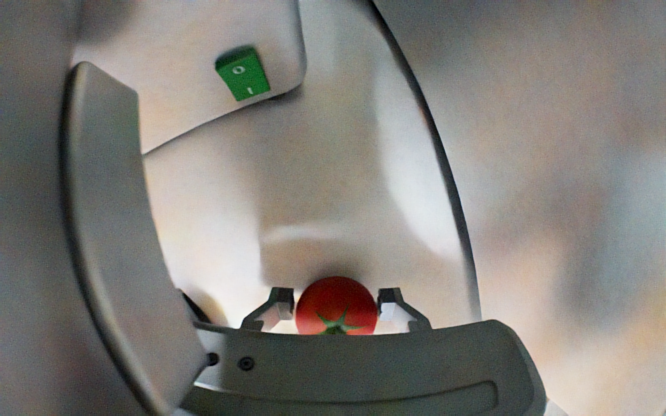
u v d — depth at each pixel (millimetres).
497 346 90
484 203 139
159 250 65
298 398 77
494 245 137
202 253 184
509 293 127
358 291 149
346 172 186
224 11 68
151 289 55
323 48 186
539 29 51
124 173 56
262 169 185
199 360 62
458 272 189
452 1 87
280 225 185
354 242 187
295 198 186
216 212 184
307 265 186
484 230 146
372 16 187
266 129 185
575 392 55
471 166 142
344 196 186
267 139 185
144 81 85
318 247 186
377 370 89
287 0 78
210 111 145
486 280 155
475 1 73
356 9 186
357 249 187
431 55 134
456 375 81
